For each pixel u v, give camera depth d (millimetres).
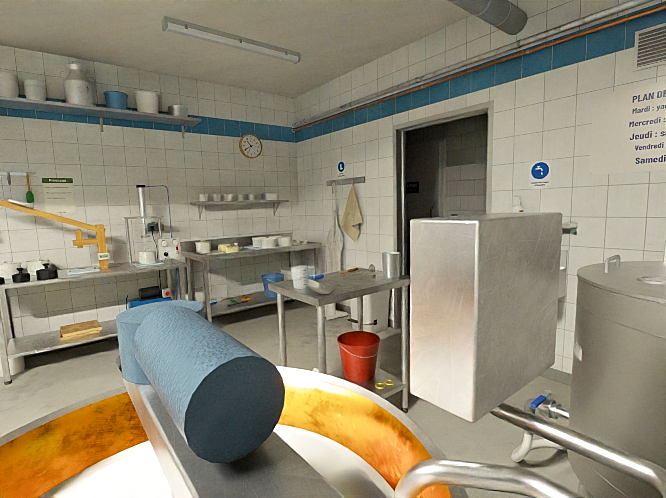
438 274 544
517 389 604
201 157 4174
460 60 2940
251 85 4328
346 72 4002
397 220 3669
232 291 4546
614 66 2160
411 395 2485
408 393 2513
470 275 502
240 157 4467
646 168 2090
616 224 2235
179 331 367
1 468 626
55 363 3190
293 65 3755
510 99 2662
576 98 2333
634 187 2147
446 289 535
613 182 2225
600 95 2227
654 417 948
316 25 2932
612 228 2254
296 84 4346
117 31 2908
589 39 2242
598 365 1107
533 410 1571
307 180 4826
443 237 530
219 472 294
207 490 275
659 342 927
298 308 4705
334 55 3535
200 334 350
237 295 4427
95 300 3638
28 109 3180
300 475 288
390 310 3859
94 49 3213
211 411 283
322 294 1818
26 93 3037
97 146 3541
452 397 546
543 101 2489
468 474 417
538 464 1790
